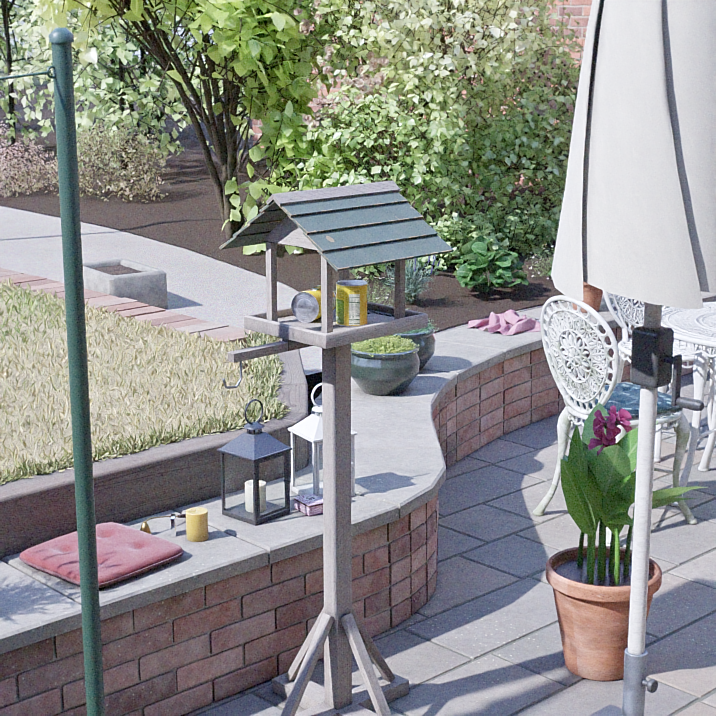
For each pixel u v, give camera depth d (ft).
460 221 24.382
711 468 18.659
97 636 10.494
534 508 17.151
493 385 19.632
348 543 11.609
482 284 23.087
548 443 19.771
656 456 18.911
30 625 10.765
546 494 16.871
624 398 16.249
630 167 9.166
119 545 12.041
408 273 21.925
